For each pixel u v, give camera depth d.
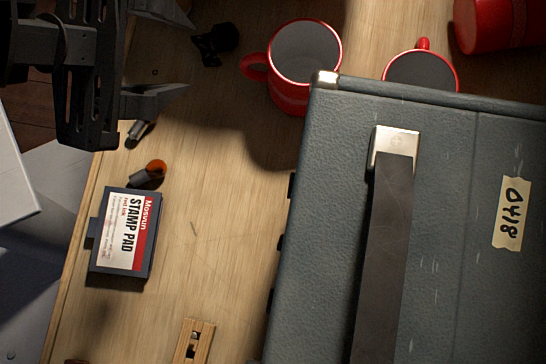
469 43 0.709
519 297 0.385
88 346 0.677
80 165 1.658
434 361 0.377
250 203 0.711
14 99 1.724
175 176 0.721
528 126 0.412
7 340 1.551
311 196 0.404
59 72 0.461
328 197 0.404
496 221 0.396
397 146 0.402
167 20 0.494
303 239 0.397
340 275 0.391
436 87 0.698
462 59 0.747
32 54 0.396
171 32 0.767
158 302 0.686
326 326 0.384
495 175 0.404
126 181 0.722
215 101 0.743
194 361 0.649
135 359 0.672
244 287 0.688
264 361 0.381
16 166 0.735
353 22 0.763
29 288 1.581
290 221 0.401
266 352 0.382
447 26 0.759
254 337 0.674
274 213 0.707
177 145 0.731
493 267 0.390
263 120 0.735
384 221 0.364
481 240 0.394
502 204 0.399
